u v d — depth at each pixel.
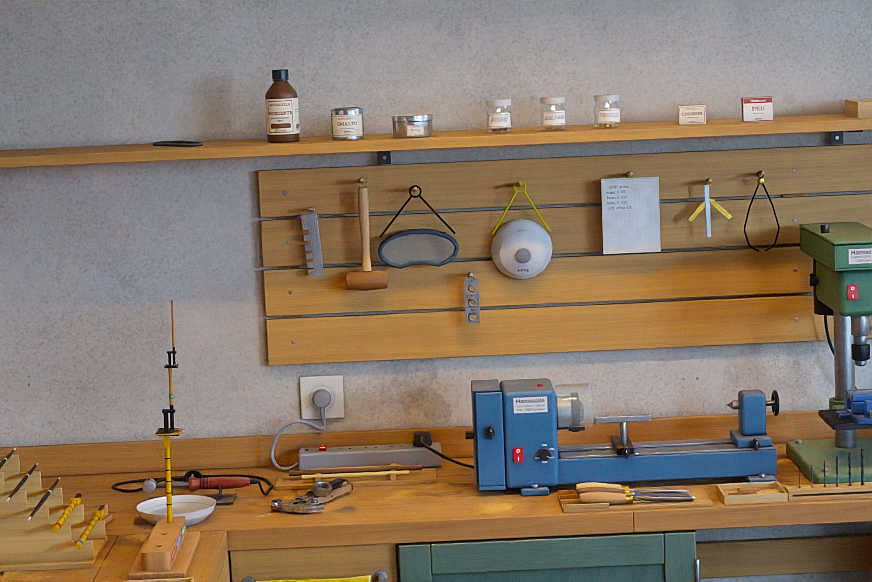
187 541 3.331
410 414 3.930
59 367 3.905
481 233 3.863
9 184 3.855
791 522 3.459
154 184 3.859
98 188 3.859
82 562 3.239
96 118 3.840
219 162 3.856
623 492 3.506
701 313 3.892
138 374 3.910
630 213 3.828
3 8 3.809
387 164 3.862
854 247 3.515
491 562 3.460
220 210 3.868
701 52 3.842
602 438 3.922
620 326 3.892
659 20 3.833
